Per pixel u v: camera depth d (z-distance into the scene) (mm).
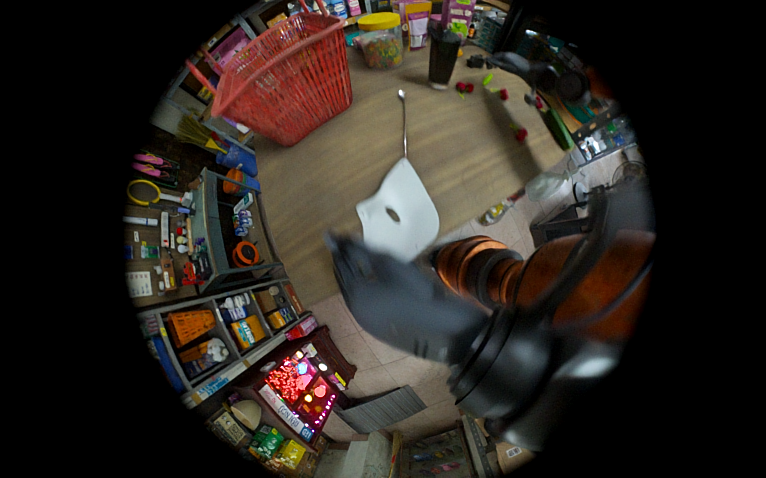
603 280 100
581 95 88
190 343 355
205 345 409
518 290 309
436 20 253
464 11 171
